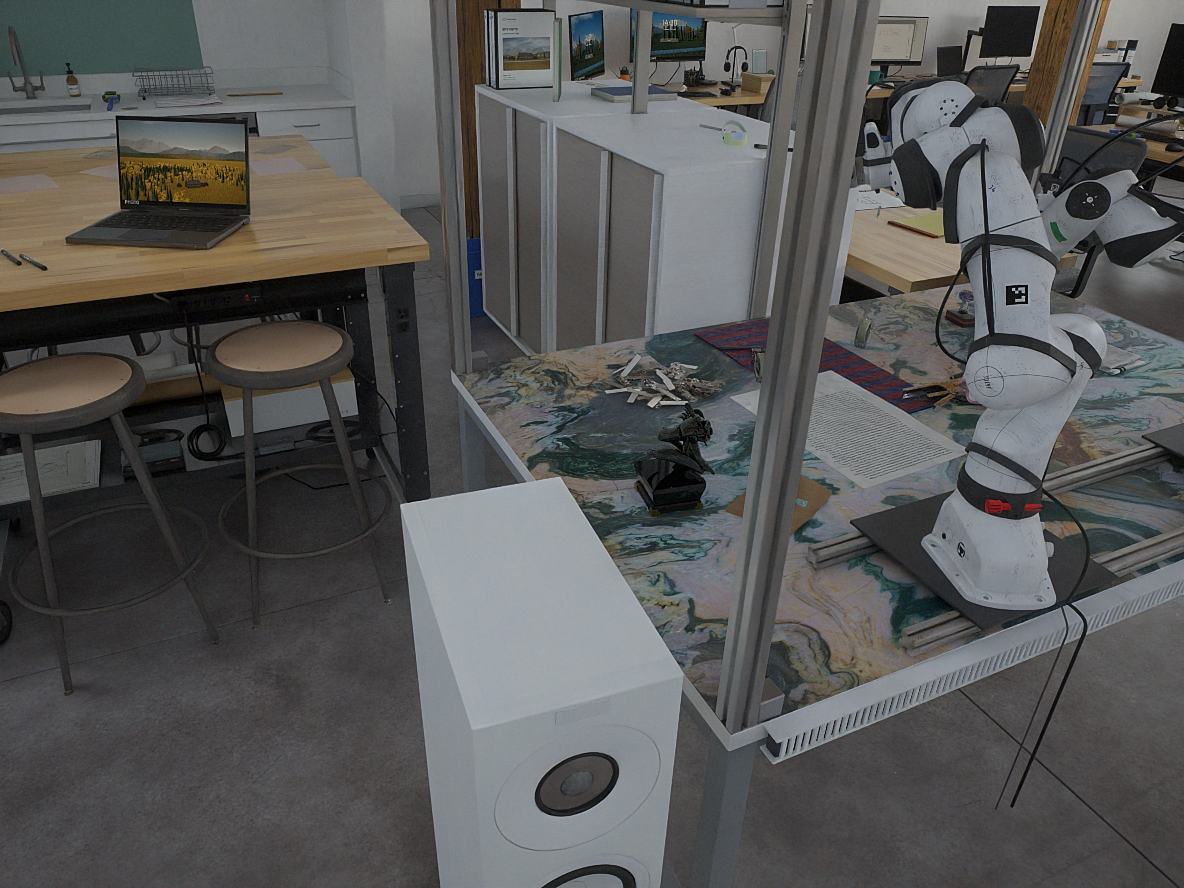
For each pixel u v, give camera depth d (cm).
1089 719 215.1
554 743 78.5
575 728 78.4
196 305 261.7
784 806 191.3
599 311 298.7
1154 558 143.5
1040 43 605.8
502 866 84.6
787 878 176.4
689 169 243.1
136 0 462.1
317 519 280.5
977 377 118.6
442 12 161.8
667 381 197.5
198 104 446.5
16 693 213.1
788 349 84.1
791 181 78.8
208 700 213.2
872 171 174.4
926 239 307.9
